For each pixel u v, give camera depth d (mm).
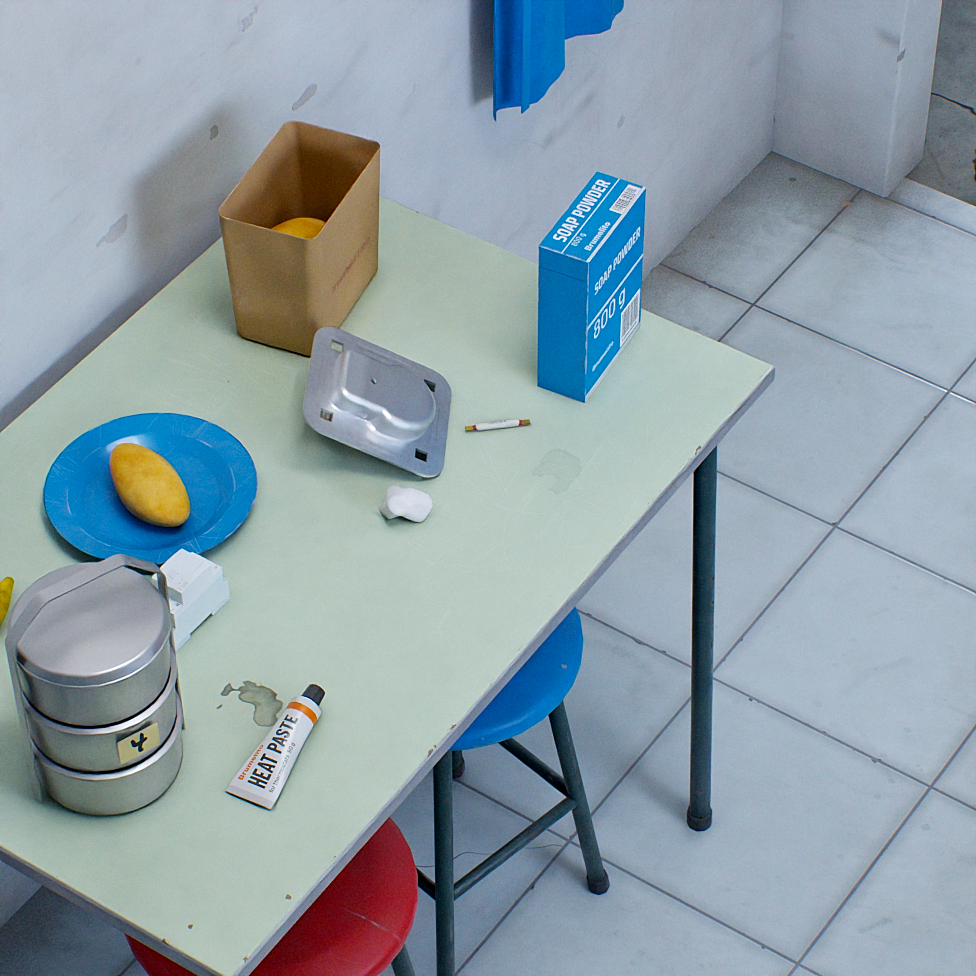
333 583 2774
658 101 4002
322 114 3259
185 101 3014
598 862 3400
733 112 4238
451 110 3510
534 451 2898
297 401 2952
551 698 3064
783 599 3769
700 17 4004
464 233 3135
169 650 2512
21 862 2545
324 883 2537
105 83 2880
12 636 2439
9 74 2742
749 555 3825
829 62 4241
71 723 2482
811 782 3554
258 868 2535
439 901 3214
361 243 3006
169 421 2908
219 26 3009
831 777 3560
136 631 2467
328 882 2543
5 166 2798
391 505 2805
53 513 2817
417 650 2713
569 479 2870
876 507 3885
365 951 2828
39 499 2856
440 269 3094
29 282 2913
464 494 2856
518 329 3026
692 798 3468
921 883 3444
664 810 3526
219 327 3032
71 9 2781
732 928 3401
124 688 2459
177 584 2683
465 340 3014
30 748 2530
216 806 2584
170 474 2811
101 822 2572
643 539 3847
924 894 3433
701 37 4034
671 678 3675
